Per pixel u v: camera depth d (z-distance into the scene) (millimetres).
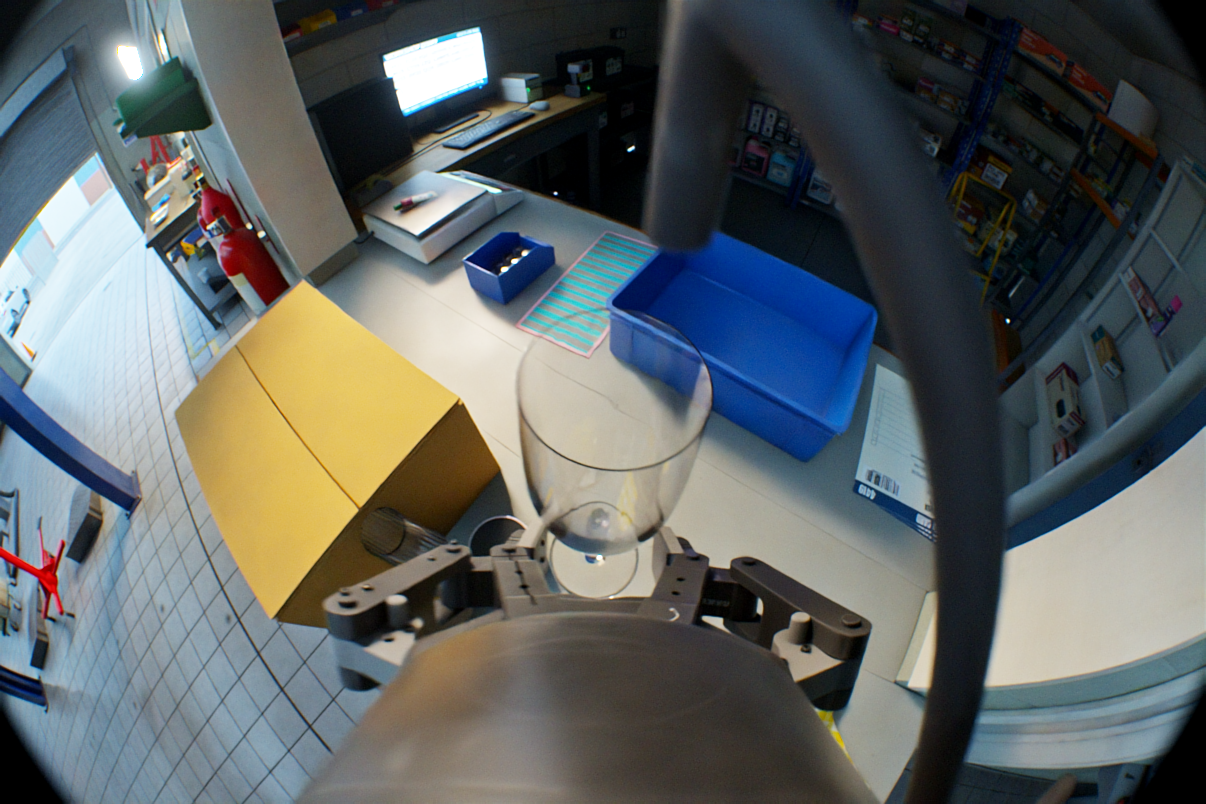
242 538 312
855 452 581
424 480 419
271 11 369
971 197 1815
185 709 779
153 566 1158
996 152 1614
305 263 767
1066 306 1033
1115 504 149
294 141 591
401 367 440
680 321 739
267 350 463
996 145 1582
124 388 1847
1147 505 105
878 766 297
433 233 818
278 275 939
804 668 70
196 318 2236
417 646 68
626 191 2805
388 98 1156
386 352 454
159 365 1968
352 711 995
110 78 1649
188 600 1111
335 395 418
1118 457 630
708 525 528
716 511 539
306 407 409
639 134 2961
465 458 478
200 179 750
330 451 377
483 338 726
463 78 1482
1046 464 997
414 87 1323
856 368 554
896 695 356
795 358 687
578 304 769
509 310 766
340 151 1129
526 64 1889
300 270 765
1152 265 504
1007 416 1548
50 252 5118
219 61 352
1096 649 96
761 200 2779
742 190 2859
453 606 116
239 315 2203
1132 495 129
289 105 534
